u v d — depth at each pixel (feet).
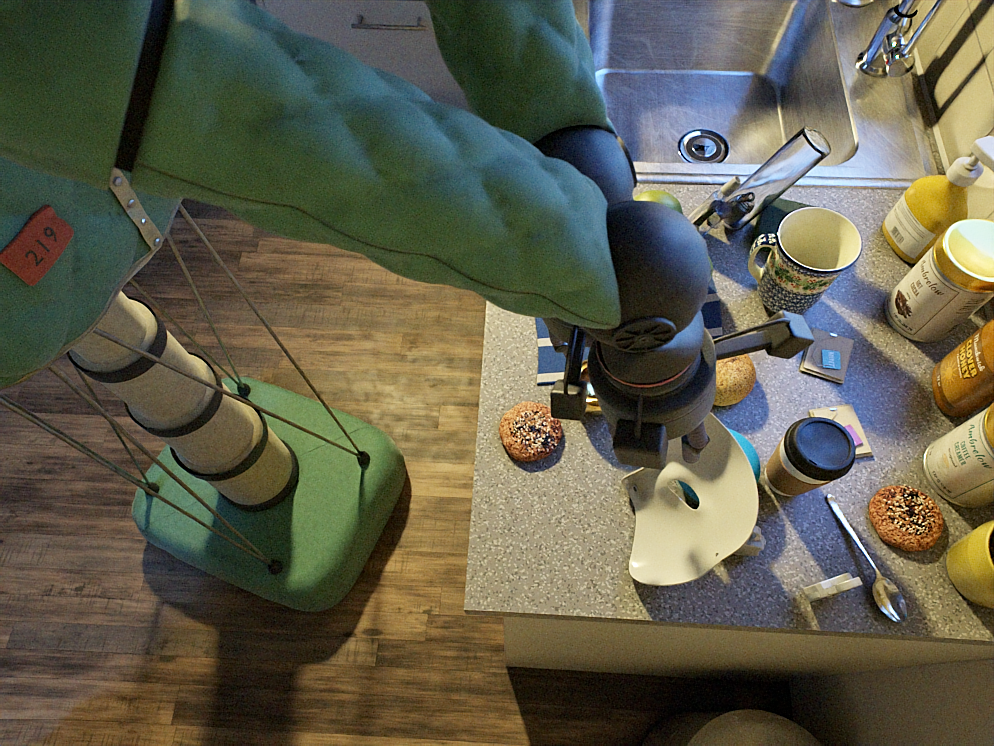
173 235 6.704
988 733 2.729
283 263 6.550
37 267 1.982
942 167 3.083
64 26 0.644
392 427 5.805
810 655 3.006
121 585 5.271
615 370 1.300
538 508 2.433
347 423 5.181
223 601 5.209
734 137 3.923
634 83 4.118
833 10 3.527
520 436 2.498
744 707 4.855
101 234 2.181
